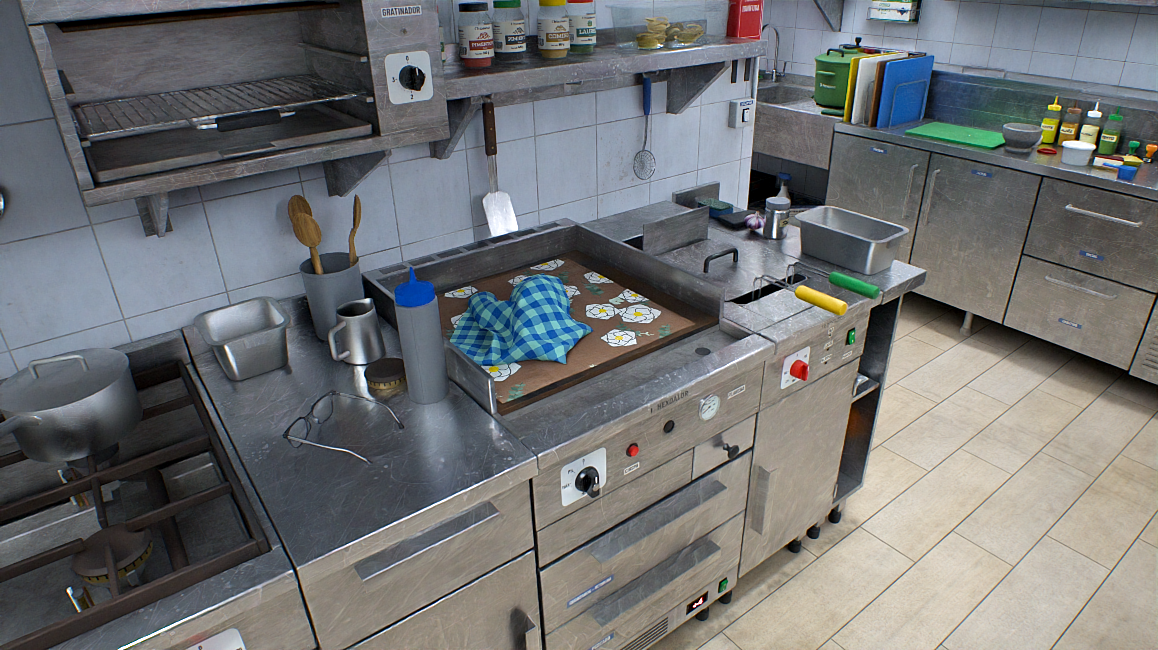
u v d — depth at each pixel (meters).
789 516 1.883
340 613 1.065
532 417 1.308
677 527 1.554
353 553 1.003
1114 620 1.871
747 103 2.218
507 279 1.788
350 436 1.219
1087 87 2.955
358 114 1.252
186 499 1.051
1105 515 2.229
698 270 1.808
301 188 1.518
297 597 1.001
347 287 1.481
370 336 1.418
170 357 1.422
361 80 1.193
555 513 1.282
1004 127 2.867
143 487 1.464
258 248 1.507
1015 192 2.843
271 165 1.105
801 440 1.765
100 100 1.214
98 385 1.139
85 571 0.965
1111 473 2.409
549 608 1.378
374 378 1.342
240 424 1.256
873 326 1.958
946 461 2.499
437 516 1.076
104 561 0.977
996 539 2.158
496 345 1.448
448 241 1.788
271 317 1.487
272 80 1.360
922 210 3.198
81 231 1.293
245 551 0.967
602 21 1.825
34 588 1.227
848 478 2.182
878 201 3.366
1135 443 2.551
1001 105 3.190
